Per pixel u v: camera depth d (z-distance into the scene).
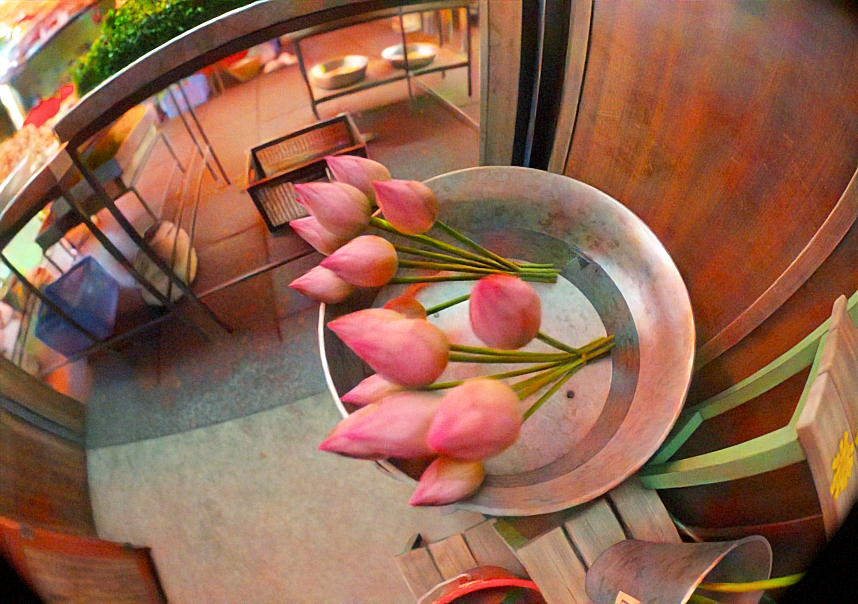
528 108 0.568
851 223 0.081
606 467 0.249
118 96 0.431
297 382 0.975
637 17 0.266
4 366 0.433
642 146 0.364
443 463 0.222
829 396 0.056
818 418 0.054
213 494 0.707
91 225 0.569
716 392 0.310
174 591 0.399
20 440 0.355
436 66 1.891
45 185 0.419
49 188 0.431
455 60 1.949
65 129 0.388
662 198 0.362
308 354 1.040
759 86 0.158
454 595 0.250
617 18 0.296
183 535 0.580
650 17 0.249
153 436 0.819
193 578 0.466
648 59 0.288
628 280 0.438
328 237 0.344
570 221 0.507
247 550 0.587
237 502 0.698
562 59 0.437
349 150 1.288
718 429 0.299
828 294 0.120
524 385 0.301
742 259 0.250
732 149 0.226
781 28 0.096
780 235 0.187
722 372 0.299
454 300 0.399
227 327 1.082
